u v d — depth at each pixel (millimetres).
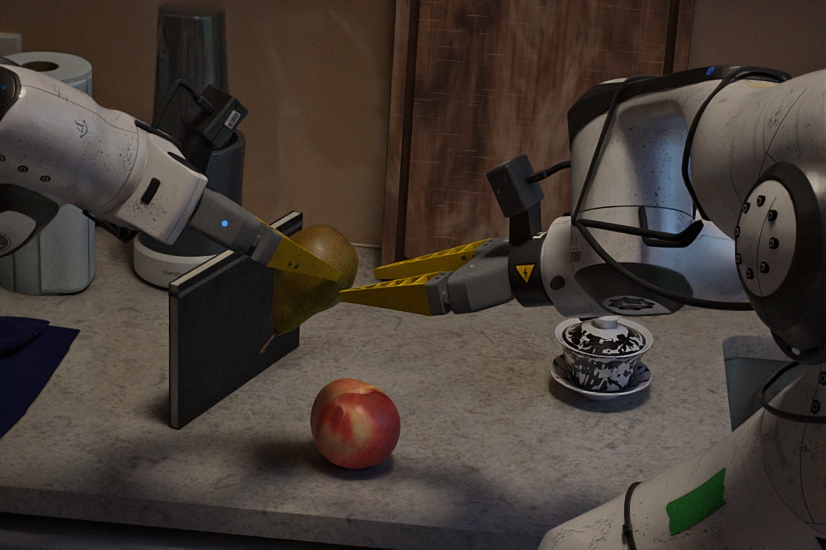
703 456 1250
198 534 1808
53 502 1779
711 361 2104
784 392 1168
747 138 1212
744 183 1217
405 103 2204
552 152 2201
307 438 1892
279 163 2333
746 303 1238
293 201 2350
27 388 1958
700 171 1276
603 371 1966
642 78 1452
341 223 2355
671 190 1456
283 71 2286
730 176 1231
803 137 1160
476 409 1968
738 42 2216
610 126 1459
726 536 1205
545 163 2205
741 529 1192
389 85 2280
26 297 2173
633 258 1438
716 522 1209
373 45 2262
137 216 1532
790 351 1111
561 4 2157
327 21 2257
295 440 1887
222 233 1590
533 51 2174
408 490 1806
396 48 2187
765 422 1168
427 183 2224
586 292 1482
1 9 2292
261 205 2357
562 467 1862
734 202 1236
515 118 2195
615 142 1458
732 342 2173
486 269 1593
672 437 1932
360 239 2361
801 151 1163
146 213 1528
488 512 1775
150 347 2067
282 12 2258
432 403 1976
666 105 1384
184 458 1842
